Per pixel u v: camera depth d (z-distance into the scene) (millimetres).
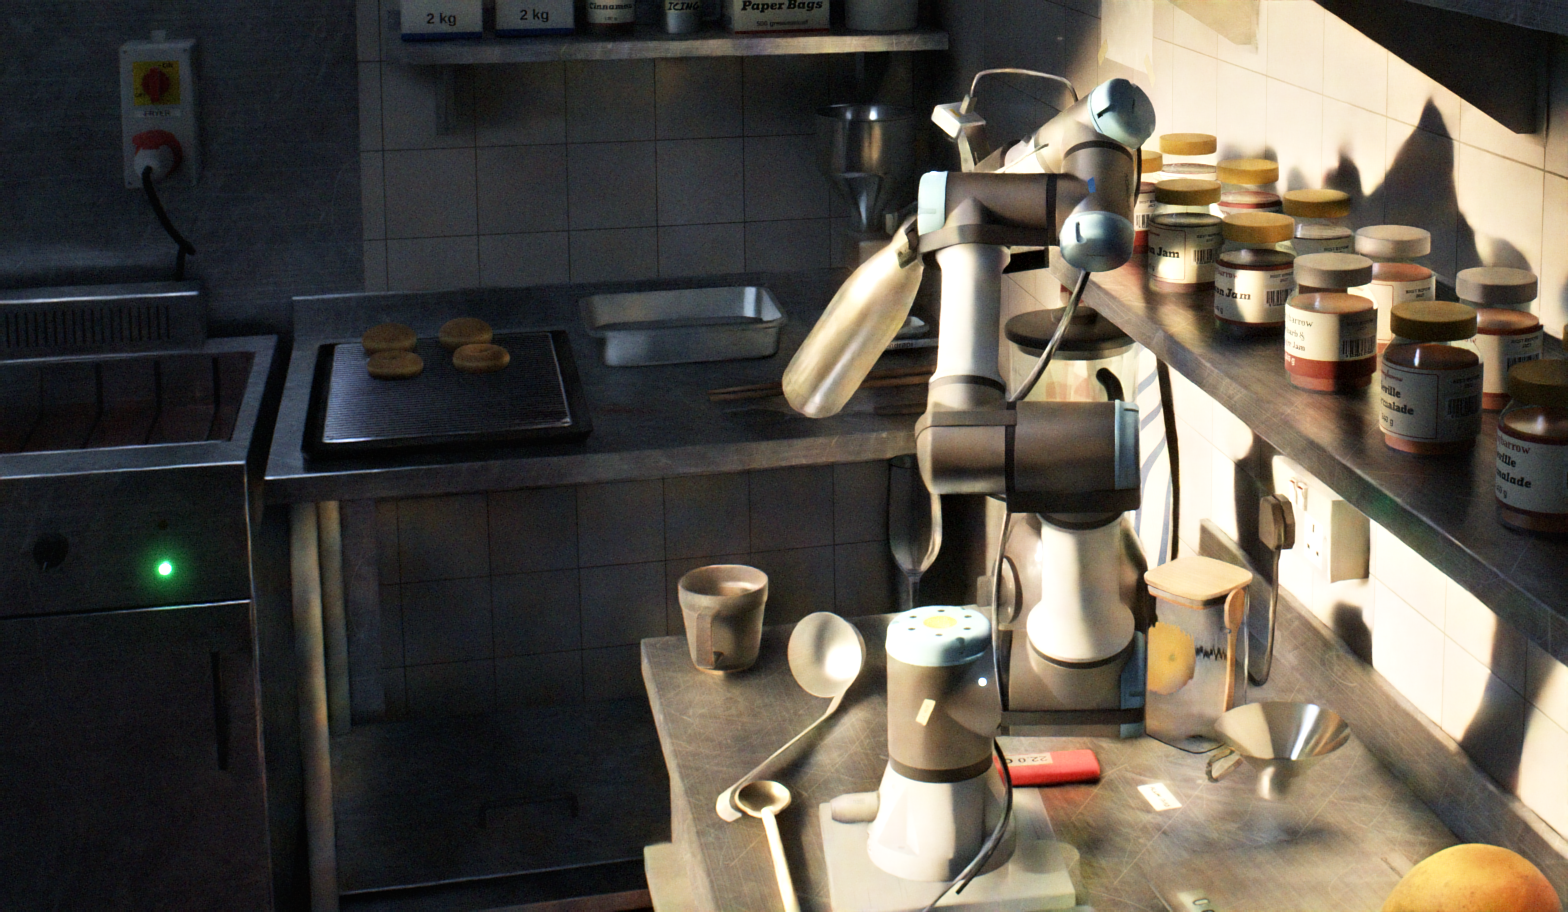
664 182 3714
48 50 3364
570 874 3106
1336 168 2153
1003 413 1696
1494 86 1739
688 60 3708
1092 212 1795
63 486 2718
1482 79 1735
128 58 3319
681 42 3442
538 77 3627
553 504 3702
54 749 2742
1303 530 2138
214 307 3485
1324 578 2089
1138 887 1791
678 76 3705
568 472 2950
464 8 3403
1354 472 1480
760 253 3781
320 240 3532
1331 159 2164
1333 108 2156
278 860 2980
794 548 3851
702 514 3790
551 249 3661
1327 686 2156
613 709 3689
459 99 3587
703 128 3727
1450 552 1342
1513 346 1606
